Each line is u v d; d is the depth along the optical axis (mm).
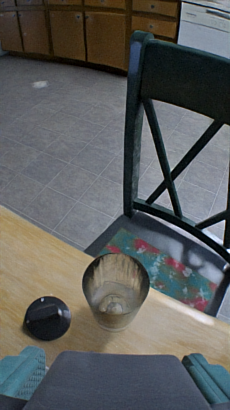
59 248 448
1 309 378
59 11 2095
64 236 1337
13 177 1600
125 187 770
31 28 2388
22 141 1821
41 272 420
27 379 99
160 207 799
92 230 1360
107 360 55
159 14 1727
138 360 56
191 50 467
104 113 2026
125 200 811
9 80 2480
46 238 465
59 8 2087
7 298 390
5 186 1554
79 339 354
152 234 807
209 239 735
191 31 1701
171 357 57
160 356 58
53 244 453
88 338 355
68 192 1520
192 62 478
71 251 449
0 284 405
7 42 2685
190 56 472
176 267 736
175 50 479
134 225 828
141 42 484
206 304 663
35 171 1629
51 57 2720
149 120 609
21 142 1815
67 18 2123
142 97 579
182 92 526
